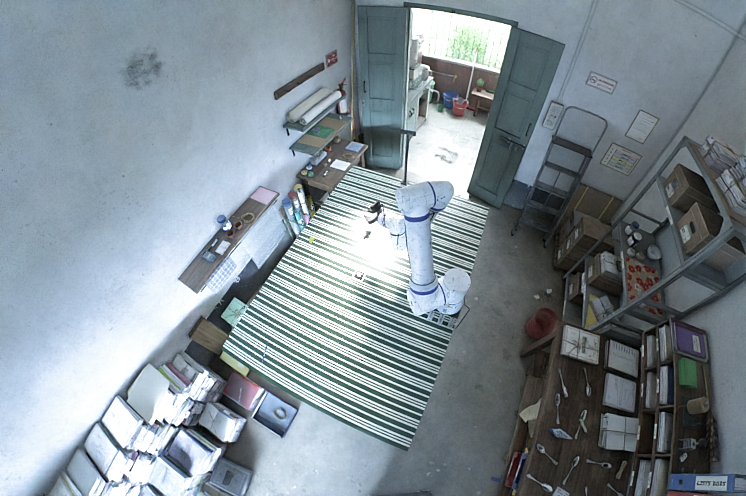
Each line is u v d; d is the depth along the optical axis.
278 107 2.086
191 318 1.906
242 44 1.494
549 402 1.483
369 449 1.909
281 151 2.347
